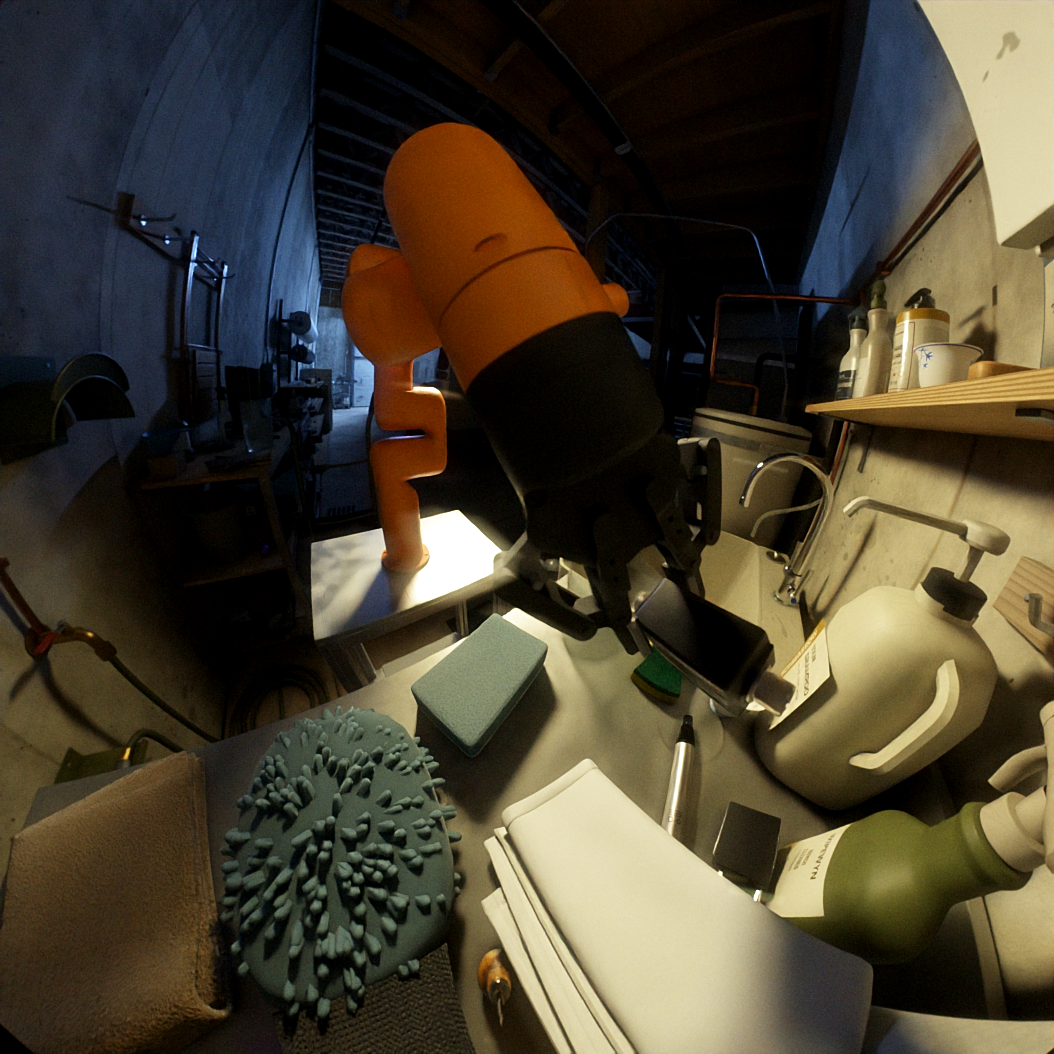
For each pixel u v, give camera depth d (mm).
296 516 903
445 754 144
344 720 125
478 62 445
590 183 1138
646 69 406
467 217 66
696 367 5005
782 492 673
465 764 139
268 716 377
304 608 704
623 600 100
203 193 355
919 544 146
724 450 791
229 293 800
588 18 295
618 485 101
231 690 375
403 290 125
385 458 433
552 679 251
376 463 429
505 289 69
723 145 704
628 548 102
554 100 678
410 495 487
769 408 1162
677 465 107
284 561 646
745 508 730
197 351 553
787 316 1027
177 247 325
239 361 1066
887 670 62
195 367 544
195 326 554
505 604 625
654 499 95
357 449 3456
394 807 73
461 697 182
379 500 463
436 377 2837
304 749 87
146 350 305
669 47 322
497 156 70
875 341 233
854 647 95
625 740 170
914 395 111
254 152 547
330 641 287
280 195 1104
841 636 114
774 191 838
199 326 583
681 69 413
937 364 102
